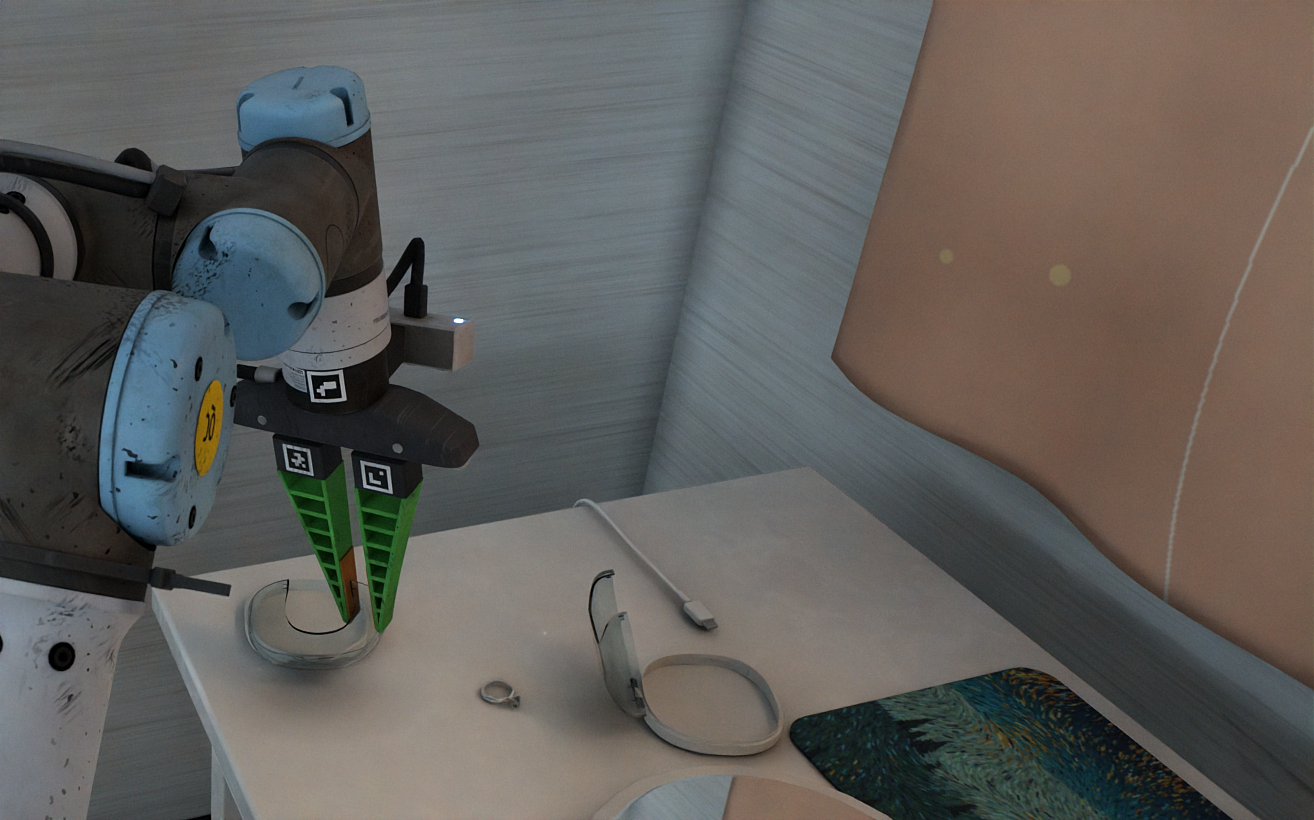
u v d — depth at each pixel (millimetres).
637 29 1270
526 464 1514
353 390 700
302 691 858
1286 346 778
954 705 844
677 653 890
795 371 1303
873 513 1232
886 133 1148
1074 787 785
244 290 558
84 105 1154
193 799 1641
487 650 892
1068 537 1036
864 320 1104
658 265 1422
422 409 706
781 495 1049
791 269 1287
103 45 1132
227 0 1143
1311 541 789
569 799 781
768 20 1265
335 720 836
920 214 1023
